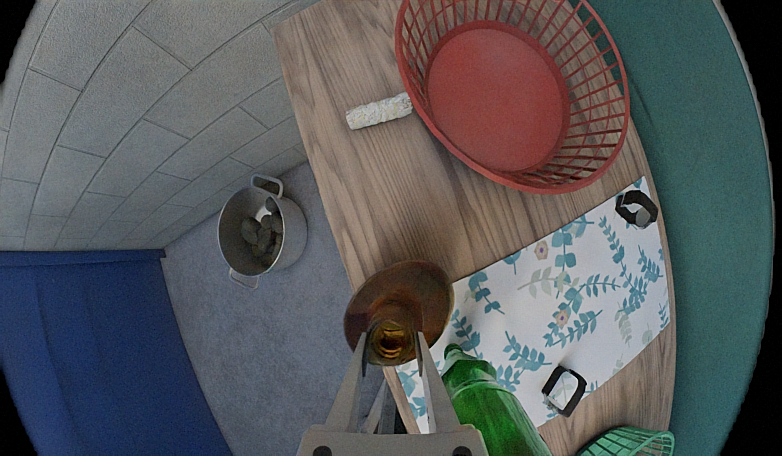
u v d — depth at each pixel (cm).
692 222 25.7
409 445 6.9
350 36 39.4
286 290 126.4
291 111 83.7
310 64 40.0
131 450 65.6
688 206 26.2
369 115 35.7
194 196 102.7
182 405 111.8
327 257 124.6
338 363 122.2
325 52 39.8
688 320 28.1
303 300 125.3
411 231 37.2
